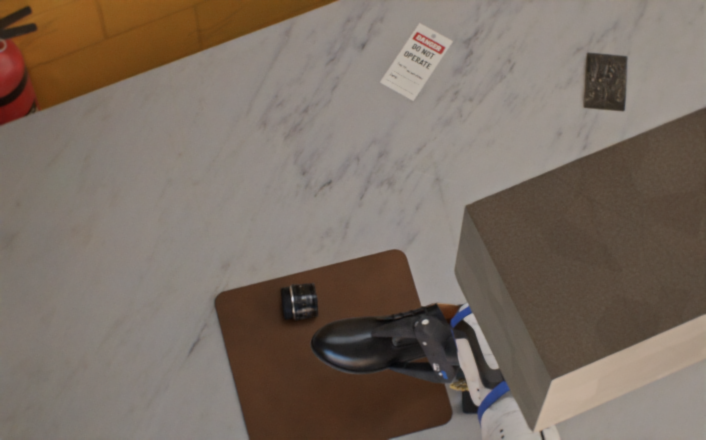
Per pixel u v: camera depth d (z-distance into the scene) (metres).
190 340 3.462
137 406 3.415
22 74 3.726
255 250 3.527
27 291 3.495
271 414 3.407
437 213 3.556
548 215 0.399
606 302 0.392
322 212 3.556
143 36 4.044
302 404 3.414
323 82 3.656
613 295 0.393
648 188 0.402
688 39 3.694
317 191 3.572
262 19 4.205
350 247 3.530
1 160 3.592
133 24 3.979
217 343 3.460
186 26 4.085
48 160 3.593
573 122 3.627
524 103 3.641
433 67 3.667
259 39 3.689
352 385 3.428
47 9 3.778
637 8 3.719
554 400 0.403
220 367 3.443
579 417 3.412
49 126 3.619
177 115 3.628
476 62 3.673
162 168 3.588
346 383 3.429
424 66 3.668
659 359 0.410
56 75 4.034
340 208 3.559
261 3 4.136
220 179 3.580
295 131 3.617
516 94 3.648
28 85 3.791
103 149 3.601
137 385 3.430
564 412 0.417
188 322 3.475
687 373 3.443
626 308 0.392
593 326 0.390
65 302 3.488
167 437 3.394
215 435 3.396
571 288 0.393
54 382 3.431
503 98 3.645
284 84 3.654
